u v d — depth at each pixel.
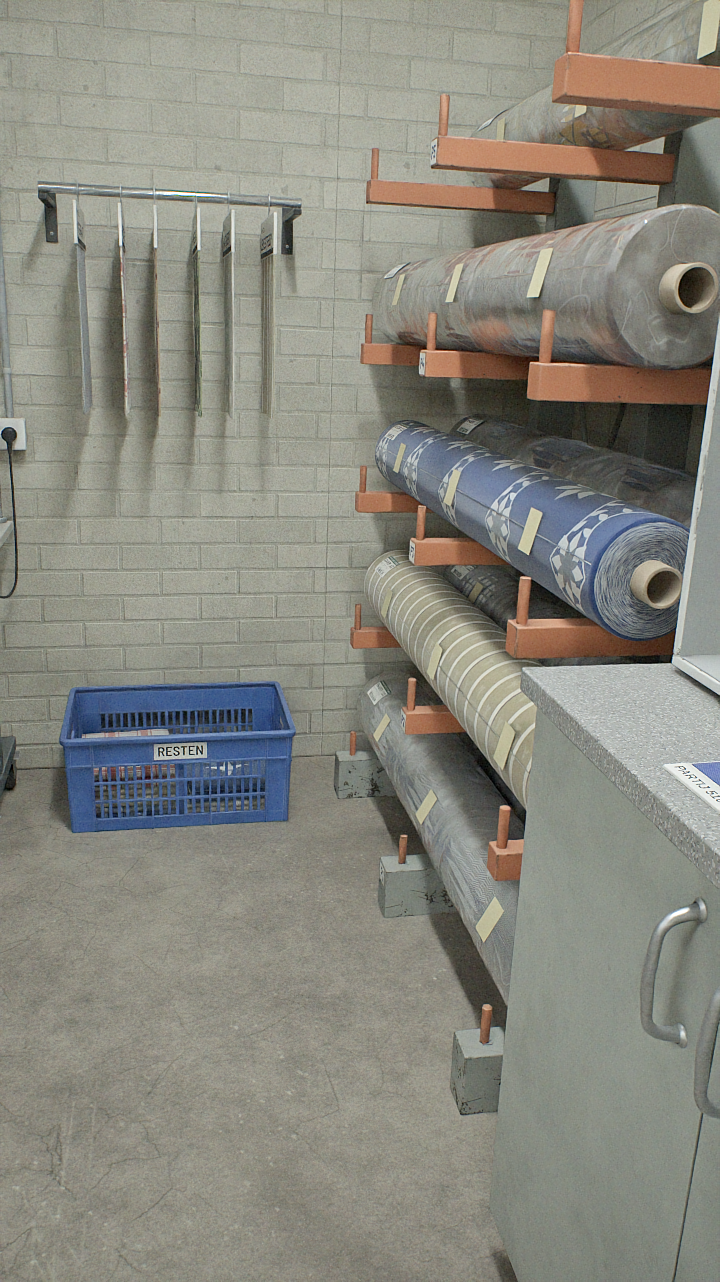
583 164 1.888
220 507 2.849
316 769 3.049
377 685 2.863
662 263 1.266
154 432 2.751
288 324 2.735
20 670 2.878
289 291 2.709
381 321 2.553
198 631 2.946
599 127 1.824
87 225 2.565
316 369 2.786
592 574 1.388
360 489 2.633
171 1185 1.562
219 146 2.570
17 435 2.643
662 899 0.921
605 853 1.038
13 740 2.799
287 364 2.766
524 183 2.361
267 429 2.809
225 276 2.566
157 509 2.816
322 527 2.925
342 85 2.583
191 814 2.658
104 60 2.462
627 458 1.879
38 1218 1.496
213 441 2.790
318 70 2.561
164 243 2.613
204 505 2.838
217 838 2.618
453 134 2.671
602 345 1.347
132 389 2.706
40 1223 1.488
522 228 2.780
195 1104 1.726
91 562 2.825
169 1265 1.430
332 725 3.122
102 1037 1.878
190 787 2.671
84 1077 1.777
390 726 2.626
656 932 0.849
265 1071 1.809
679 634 1.195
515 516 1.689
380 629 2.759
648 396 1.411
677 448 2.085
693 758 0.965
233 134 2.567
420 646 2.232
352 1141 1.661
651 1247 0.958
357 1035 1.910
